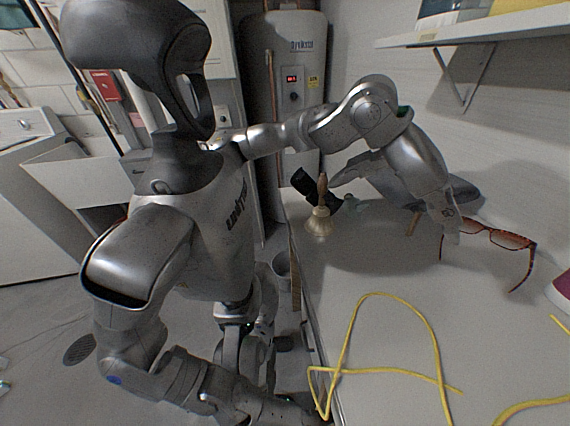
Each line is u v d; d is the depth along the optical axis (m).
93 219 1.585
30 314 1.268
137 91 0.946
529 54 0.386
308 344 1.000
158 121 1.114
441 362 0.275
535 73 0.382
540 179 0.396
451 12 0.367
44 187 1.261
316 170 1.626
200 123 0.277
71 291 1.389
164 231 0.208
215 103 1.018
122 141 1.523
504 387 0.251
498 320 0.314
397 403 0.244
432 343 0.293
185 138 0.249
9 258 1.284
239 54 1.463
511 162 0.437
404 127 0.199
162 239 0.202
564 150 0.360
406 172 0.214
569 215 0.365
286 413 0.324
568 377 0.256
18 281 1.408
